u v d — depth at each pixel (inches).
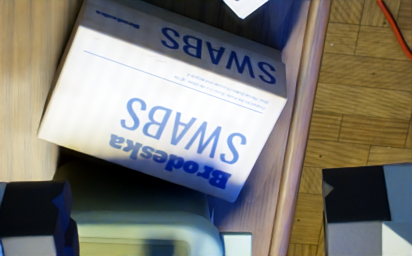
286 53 21.37
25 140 22.52
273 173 22.78
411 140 54.32
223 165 20.70
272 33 21.16
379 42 51.64
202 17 21.02
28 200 7.49
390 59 52.08
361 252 7.19
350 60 52.16
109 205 20.93
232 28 21.12
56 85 19.94
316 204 56.40
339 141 54.45
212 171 20.77
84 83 19.88
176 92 19.93
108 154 20.64
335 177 7.46
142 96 19.99
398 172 7.44
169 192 21.32
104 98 20.03
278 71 20.55
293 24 21.05
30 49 21.46
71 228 7.90
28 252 7.25
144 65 19.66
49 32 21.26
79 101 20.07
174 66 19.66
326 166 55.21
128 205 20.93
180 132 20.35
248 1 19.75
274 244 23.75
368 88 52.90
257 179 22.87
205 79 19.78
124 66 19.68
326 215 7.16
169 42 19.92
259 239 23.65
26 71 21.71
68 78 19.83
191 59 19.75
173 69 19.69
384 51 51.87
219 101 20.00
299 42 21.24
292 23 21.04
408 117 53.66
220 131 20.32
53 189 7.58
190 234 20.27
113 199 21.12
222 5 20.88
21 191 7.58
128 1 20.62
